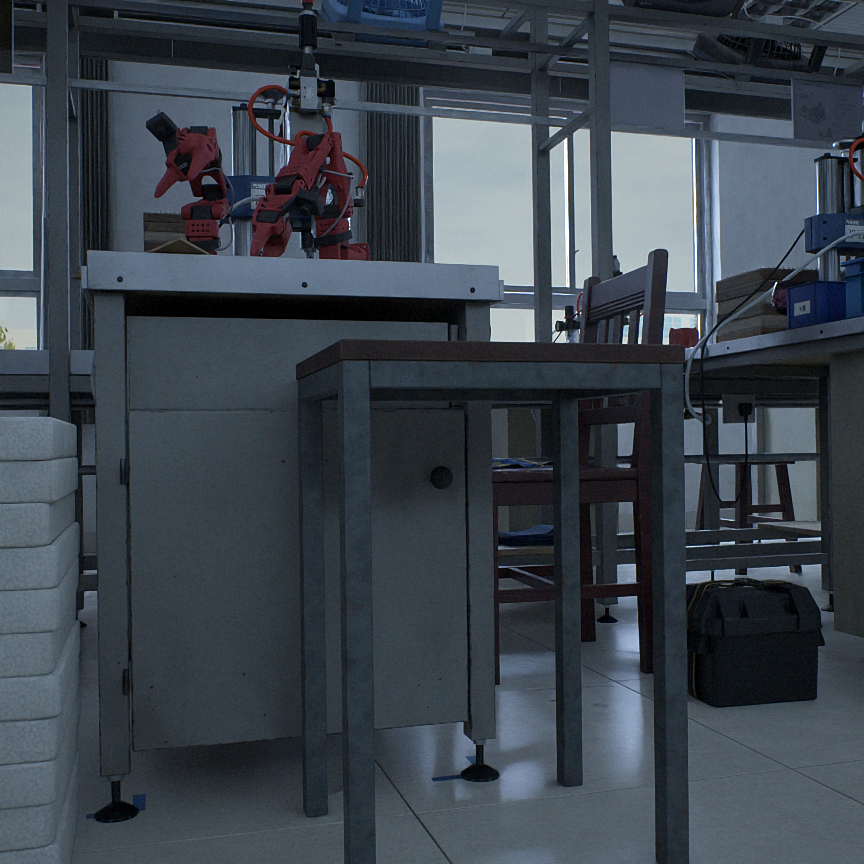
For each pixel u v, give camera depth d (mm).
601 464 2783
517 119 2972
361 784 1065
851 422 2097
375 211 5132
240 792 1451
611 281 2407
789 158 5953
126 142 4906
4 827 1019
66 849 1105
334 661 1432
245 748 1664
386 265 1437
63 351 2395
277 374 1433
